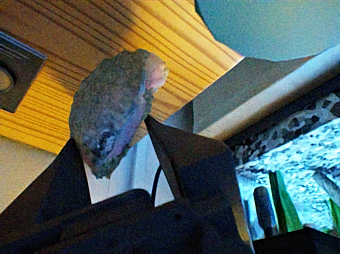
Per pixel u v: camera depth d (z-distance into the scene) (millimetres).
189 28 186
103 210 89
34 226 90
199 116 445
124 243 80
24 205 105
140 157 409
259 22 88
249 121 397
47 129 283
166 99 244
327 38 92
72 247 77
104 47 200
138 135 289
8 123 275
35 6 175
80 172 153
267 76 349
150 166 429
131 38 193
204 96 455
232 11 85
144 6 174
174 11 176
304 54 98
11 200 286
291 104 356
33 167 316
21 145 319
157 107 253
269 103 365
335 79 318
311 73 322
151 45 198
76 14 179
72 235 82
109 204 90
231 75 417
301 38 92
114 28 187
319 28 89
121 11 177
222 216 84
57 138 296
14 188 293
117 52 203
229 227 86
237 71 409
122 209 87
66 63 212
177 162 101
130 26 186
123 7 175
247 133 399
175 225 81
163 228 81
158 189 418
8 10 177
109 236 78
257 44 95
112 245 80
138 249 80
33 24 185
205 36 191
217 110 406
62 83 230
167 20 182
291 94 351
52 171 126
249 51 97
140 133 286
